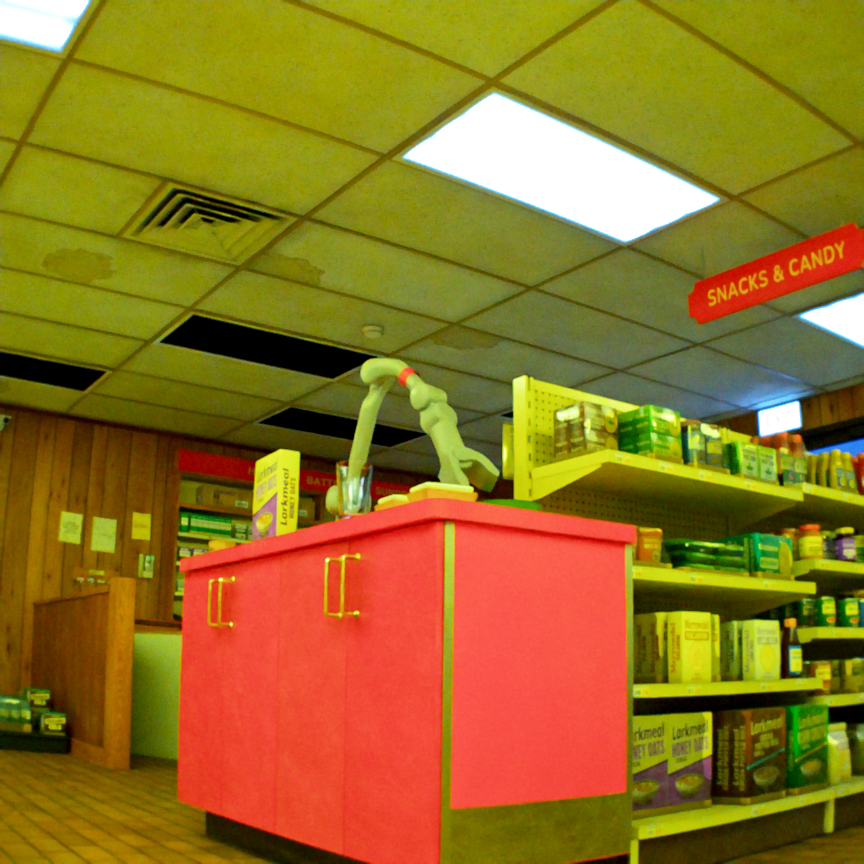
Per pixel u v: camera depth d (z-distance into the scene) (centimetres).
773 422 639.3
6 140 326.4
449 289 469.1
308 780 224.4
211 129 329.4
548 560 213.7
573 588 216.4
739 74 288.1
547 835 198.5
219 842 272.0
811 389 604.3
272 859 249.4
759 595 295.2
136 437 722.3
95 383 614.4
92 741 499.7
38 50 273.1
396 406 662.9
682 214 384.2
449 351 554.9
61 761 476.8
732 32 267.2
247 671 259.0
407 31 276.0
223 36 276.5
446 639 193.9
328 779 217.2
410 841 188.3
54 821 277.1
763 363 560.4
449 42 281.2
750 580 273.8
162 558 715.4
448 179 364.8
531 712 202.7
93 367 583.2
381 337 535.0
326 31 275.9
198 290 471.5
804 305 472.3
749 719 254.9
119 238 412.1
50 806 308.5
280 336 532.1
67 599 571.8
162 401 658.4
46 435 680.5
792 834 260.3
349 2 262.1
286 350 554.1
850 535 315.8
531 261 436.5
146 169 355.3
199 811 337.6
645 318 498.7
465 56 288.2
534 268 443.8
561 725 206.8
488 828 190.3
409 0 261.3
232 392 635.1
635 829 221.9
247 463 769.6
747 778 250.2
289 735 235.0
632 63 287.6
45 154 339.3
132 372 595.5
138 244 418.6
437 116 322.8
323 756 220.5
